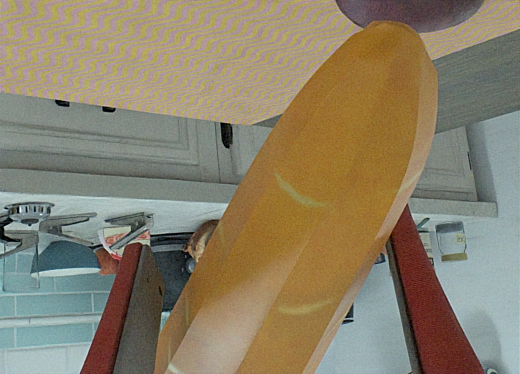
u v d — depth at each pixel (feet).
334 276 0.383
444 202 6.840
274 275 0.388
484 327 7.267
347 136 0.331
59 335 6.574
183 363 0.472
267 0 2.762
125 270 0.478
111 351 0.418
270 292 0.396
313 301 0.396
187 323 0.459
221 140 5.642
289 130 0.358
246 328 0.420
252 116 4.133
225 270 0.410
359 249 0.370
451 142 7.326
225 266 0.409
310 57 3.355
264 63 3.375
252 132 5.765
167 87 3.562
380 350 8.042
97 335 0.432
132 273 0.475
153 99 3.710
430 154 7.075
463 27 3.180
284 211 0.366
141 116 5.213
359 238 0.365
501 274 7.215
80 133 4.867
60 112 4.843
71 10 2.696
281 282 0.389
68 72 3.266
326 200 0.350
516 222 7.177
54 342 6.531
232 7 2.792
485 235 7.378
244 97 3.807
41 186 4.513
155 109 3.863
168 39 3.022
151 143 5.176
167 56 3.193
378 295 8.147
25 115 4.690
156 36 2.983
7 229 5.485
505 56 3.587
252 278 0.399
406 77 0.316
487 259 7.333
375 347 8.090
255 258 0.391
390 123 0.324
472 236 7.472
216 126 5.649
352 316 7.731
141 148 5.112
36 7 2.649
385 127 0.325
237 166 5.603
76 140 4.829
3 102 4.624
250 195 0.389
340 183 0.343
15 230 5.531
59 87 3.432
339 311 0.416
